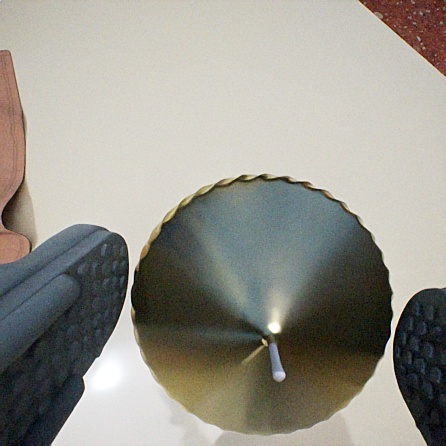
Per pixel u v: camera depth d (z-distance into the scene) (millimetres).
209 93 271
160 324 68
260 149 260
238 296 59
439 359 56
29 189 232
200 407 70
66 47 272
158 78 271
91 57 271
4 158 236
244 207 68
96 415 194
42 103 254
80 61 269
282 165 257
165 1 297
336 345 63
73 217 229
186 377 67
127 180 241
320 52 296
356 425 206
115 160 245
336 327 62
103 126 253
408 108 287
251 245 63
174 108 264
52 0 285
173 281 67
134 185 241
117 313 71
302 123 271
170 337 67
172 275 67
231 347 59
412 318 67
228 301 60
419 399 59
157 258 70
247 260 62
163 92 267
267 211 67
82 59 270
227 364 61
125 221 232
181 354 66
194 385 67
